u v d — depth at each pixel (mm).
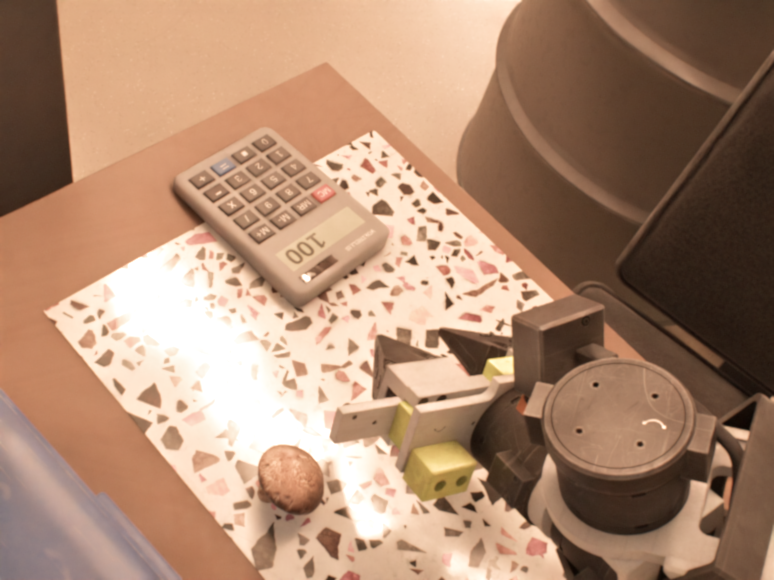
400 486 632
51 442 599
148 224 706
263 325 678
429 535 617
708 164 979
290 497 577
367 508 619
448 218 771
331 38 1962
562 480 402
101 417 615
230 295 686
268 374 657
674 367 1093
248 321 677
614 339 740
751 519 380
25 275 661
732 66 1222
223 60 1861
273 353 667
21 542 483
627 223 1496
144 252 692
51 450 518
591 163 1453
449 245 755
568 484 396
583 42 1356
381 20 2026
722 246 1015
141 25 1866
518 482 464
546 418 392
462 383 504
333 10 2011
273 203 717
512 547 625
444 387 496
